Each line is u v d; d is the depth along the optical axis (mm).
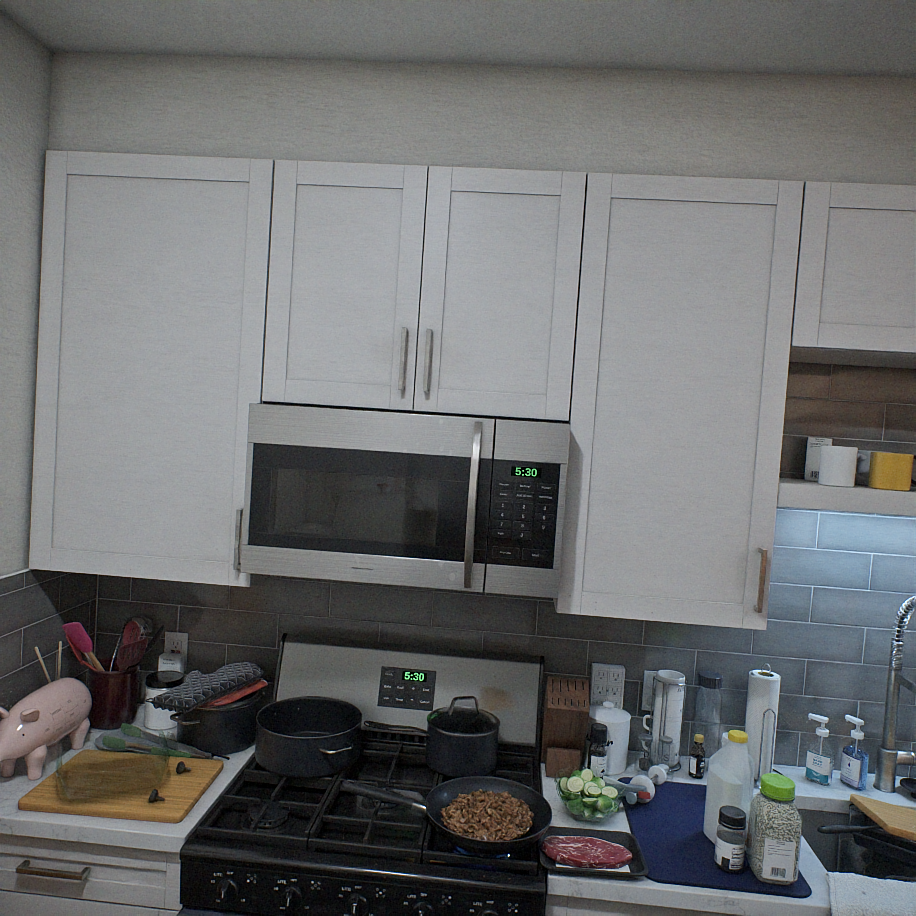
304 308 1856
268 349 1861
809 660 2115
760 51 1674
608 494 1818
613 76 1797
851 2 1468
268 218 1848
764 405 1776
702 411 1793
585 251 1794
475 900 1515
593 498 1821
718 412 1791
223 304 1871
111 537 1917
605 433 1813
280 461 1778
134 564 1909
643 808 1834
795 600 2111
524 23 1622
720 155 1786
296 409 1769
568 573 1826
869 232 1749
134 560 1909
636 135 1799
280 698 2109
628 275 1794
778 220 1757
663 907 1539
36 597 1976
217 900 1561
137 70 1884
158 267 1880
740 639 2127
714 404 1790
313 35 1733
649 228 1786
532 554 1738
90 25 1755
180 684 2132
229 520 1892
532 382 1821
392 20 1646
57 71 1900
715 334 1784
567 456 1725
